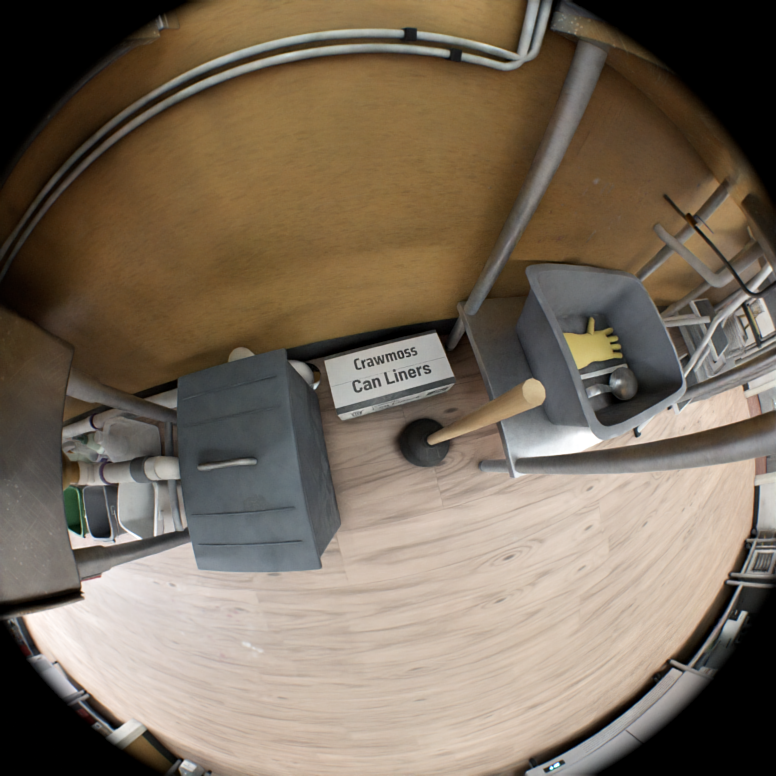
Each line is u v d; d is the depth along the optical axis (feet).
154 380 2.058
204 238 0.930
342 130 0.625
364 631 1.821
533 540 2.054
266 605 1.876
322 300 1.716
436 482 2.251
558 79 0.278
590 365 1.774
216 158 0.576
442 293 1.914
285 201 0.902
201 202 0.739
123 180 0.425
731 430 0.220
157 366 1.848
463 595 1.924
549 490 2.193
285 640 1.753
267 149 0.626
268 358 1.483
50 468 0.499
